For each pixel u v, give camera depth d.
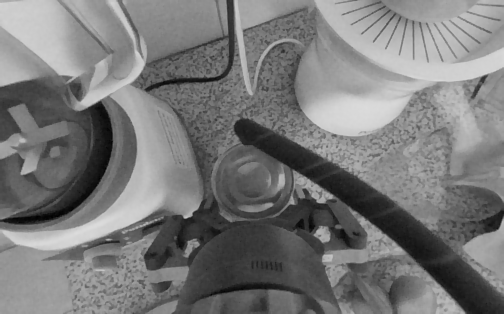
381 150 0.364
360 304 0.288
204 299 0.082
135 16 0.313
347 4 0.210
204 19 0.359
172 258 0.176
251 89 0.346
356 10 0.209
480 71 0.176
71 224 0.201
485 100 0.373
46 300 1.160
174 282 0.332
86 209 0.195
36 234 0.217
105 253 0.255
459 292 0.051
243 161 0.254
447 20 0.190
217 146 0.370
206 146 0.370
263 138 0.081
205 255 0.129
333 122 0.330
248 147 0.257
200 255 0.135
